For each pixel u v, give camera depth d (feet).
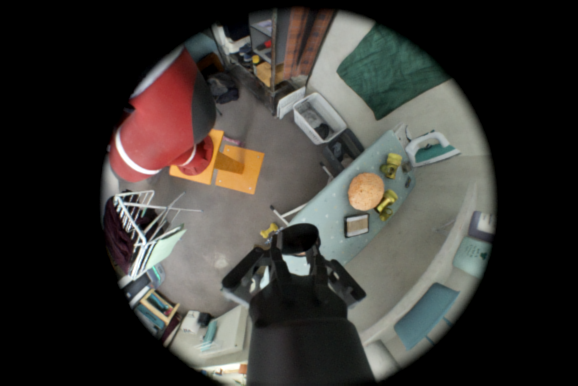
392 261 1.295
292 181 4.178
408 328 0.390
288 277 0.315
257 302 0.234
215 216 3.875
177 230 2.485
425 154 1.396
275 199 4.169
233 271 0.290
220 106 3.287
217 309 4.432
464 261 0.442
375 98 1.874
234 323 3.166
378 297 1.066
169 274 3.739
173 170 1.363
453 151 0.972
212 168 1.494
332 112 3.354
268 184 4.054
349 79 1.852
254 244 4.213
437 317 0.308
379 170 1.559
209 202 3.768
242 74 3.166
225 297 0.253
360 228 1.586
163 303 3.348
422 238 1.167
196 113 0.439
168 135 0.409
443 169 1.468
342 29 1.042
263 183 4.020
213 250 4.023
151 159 0.434
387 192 1.502
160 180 3.221
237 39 1.071
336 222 1.549
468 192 0.546
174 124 0.385
